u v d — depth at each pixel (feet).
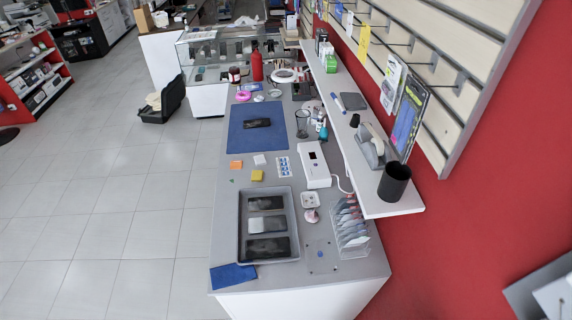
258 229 3.271
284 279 2.850
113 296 5.329
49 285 5.428
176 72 10.377
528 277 1.088
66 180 7.934
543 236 1.043
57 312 5.003
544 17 0.944
